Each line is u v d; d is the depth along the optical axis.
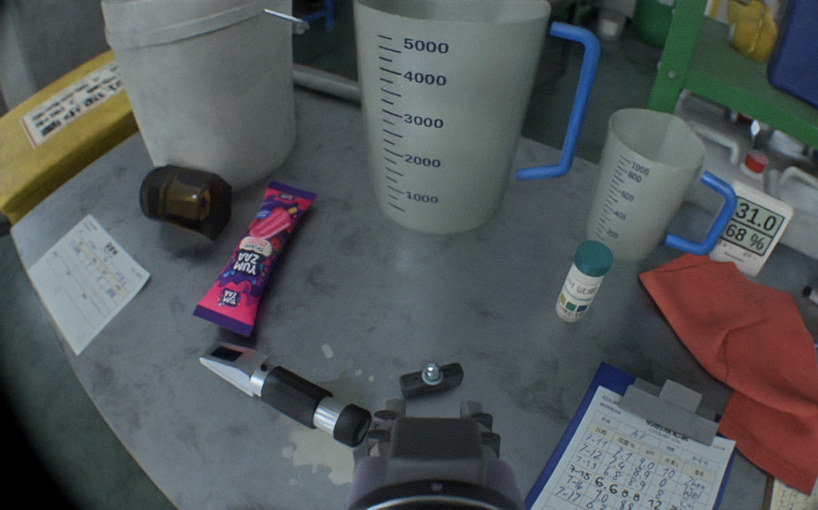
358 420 0.281
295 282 0.411
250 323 0.351
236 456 0.269
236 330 0.342
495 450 0.194
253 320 0.355
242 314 0.353
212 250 0.428
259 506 0.241
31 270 0.353
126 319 0.342
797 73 0.463
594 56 0.373
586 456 0.292
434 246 0.464
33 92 1.663
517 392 0.341
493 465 0.150
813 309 0.407
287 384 0.294
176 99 0.393
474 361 0.363
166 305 0.366
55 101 0.644
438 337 0.379
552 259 0.460
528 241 0.479
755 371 0.337
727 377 0.334
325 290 0.408
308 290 0.405
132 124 0.631
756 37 0.530
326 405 0.290
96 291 0.357
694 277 0.441
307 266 0.428
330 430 0.283
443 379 0.327
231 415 0.295
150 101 0.391
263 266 0.390
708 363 0.347
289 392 0.290
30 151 0.508
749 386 0.322
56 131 0.556
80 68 0.773
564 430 0.314
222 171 0.476
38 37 1.399
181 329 0.349
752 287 0.419
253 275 0.377
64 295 0.342
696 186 0.637
